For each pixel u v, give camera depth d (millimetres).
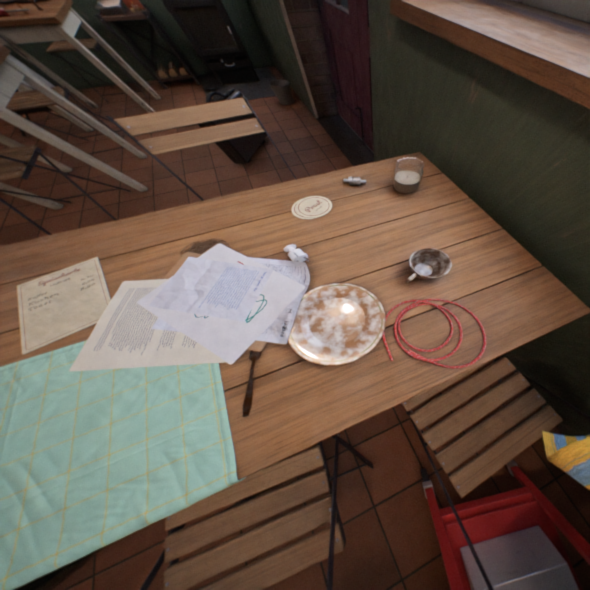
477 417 544
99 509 264
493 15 415
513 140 429
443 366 349
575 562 691
